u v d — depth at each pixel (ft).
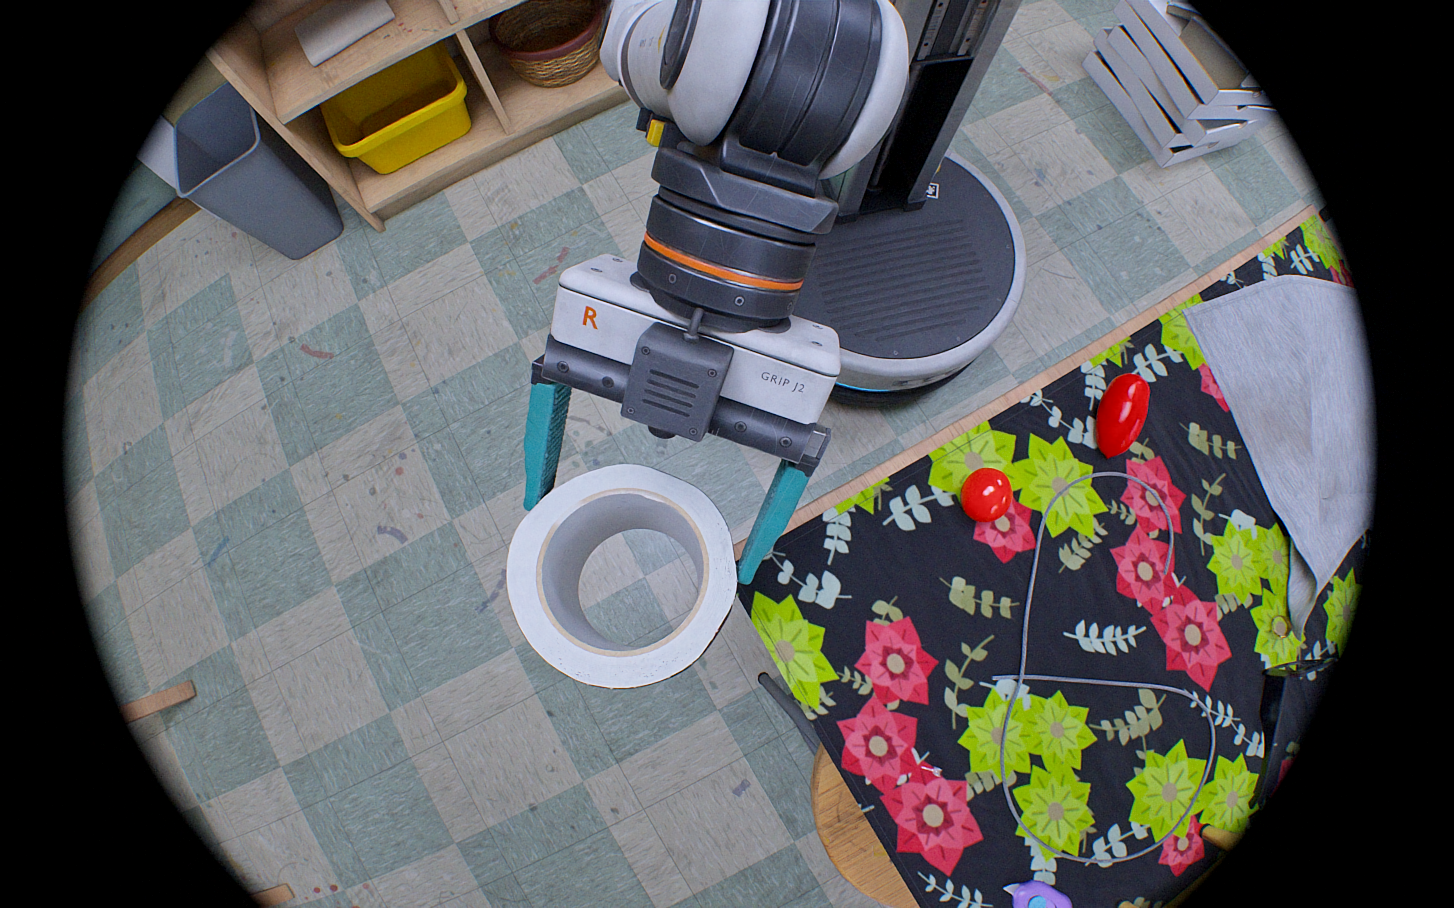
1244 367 1.489
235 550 3.863
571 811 3.486
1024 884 1.219
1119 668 1.338
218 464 4.000
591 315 0.694
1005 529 1.416
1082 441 1.458
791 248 0.626
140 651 3.706
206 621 3.757
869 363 3.159
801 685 1.351
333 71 3.112
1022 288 3.247
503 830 3.462
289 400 4.091
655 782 3.518
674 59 0.537
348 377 4.116
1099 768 1.289
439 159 4.154
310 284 4.289
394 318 4.205
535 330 4.158
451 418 4.034
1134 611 1.366
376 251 4.331
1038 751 1.304
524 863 3.417
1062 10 4.769
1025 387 1.494
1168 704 1.314
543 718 3.610
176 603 3.785
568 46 3.847
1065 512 1.422
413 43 3.130
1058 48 4.658
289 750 3.569
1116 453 1.392
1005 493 1.319
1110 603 1.372
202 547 3.870
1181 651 1.341
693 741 3.568
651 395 0.656
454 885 3.385
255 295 4.287
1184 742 1.292
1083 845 1.250
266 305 4.264
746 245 0.605
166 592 3.802
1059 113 4.497
